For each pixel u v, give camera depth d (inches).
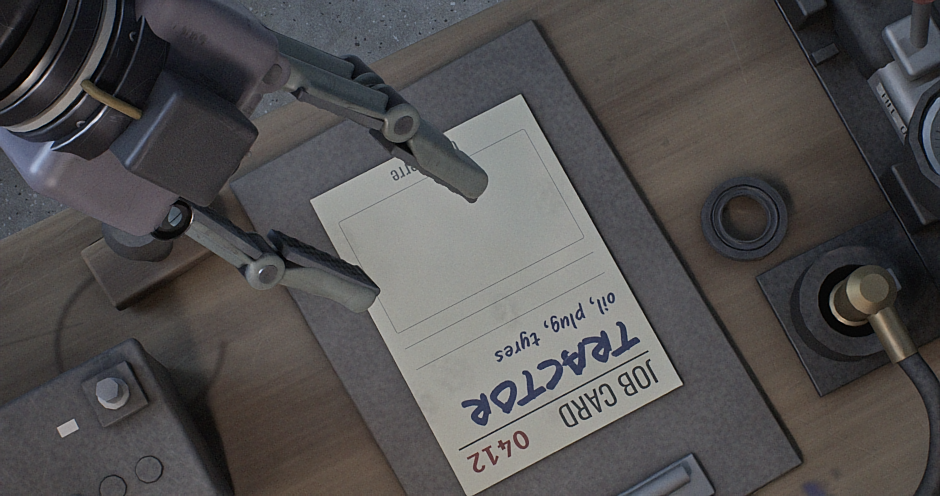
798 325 31.80
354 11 65.12
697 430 31.77
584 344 31.92
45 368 31.93
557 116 32.74
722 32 33.23
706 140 32.87
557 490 31.54
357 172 32.49
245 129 23.46
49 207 63.66
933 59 31.44
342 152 32.55
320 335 31.96
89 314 32.11
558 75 32.87
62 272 32.24
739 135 32.89
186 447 28.36
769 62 33.15
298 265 27.11
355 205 32.29
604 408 31.73
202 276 32.27
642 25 33.23
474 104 32.75
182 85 22.91
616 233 32.37
